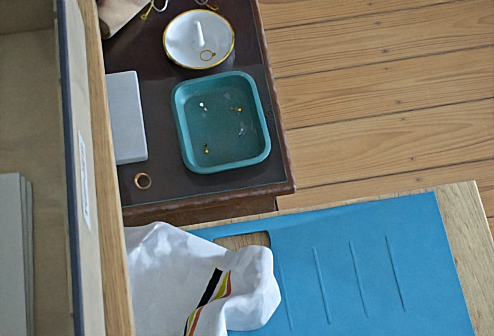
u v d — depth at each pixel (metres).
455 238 1.319
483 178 2.196
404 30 2.377
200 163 1.396
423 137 2.245
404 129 2.255
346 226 1.318
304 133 2.256
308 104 2.290
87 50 0.811
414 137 2.245
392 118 2.269
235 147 1.406
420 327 1.254
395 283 1.281
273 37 2.375
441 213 1.336
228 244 1.321
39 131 0.773
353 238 1.310
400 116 2.271
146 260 1.281
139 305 1.260
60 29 0.688
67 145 0.647
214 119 1.428
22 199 0.740
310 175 2.207
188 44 1.486
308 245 1.307
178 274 1.284
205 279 1.276
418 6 2.408
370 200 1.346
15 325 0.692
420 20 2.389
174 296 1.277
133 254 1.276
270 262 1.230
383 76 2.320
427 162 2.216
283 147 1.413
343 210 1.329
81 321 0.593
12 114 0.781
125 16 1.476
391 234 1.312
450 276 1.284
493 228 2.141
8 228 0.725
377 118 2.270
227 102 1.440
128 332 0.703
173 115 1.408
